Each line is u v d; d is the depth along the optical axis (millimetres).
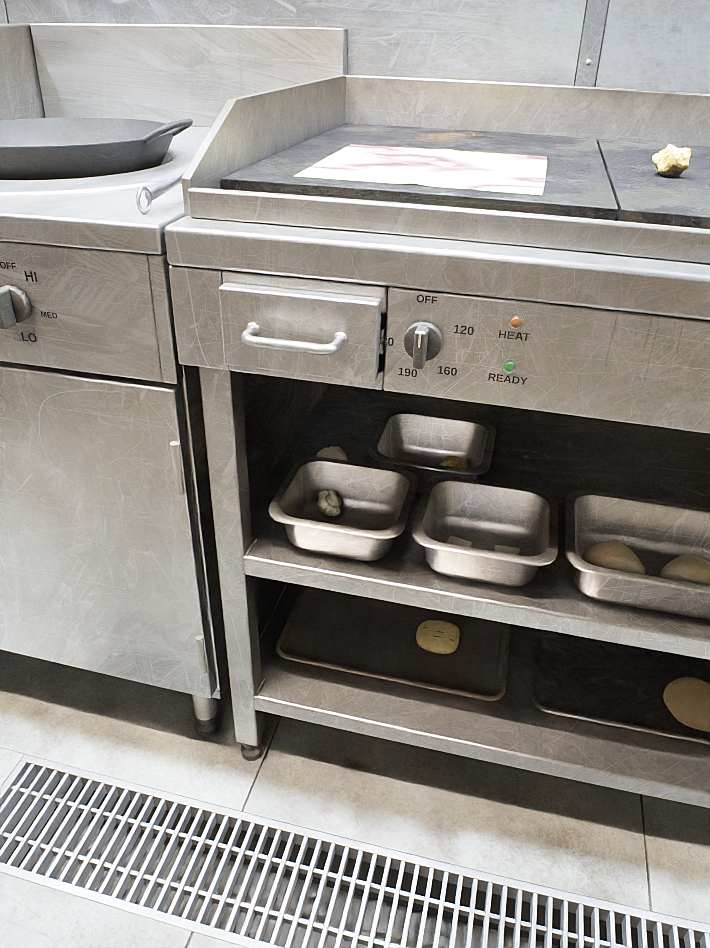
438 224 679
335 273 689
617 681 1115
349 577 909
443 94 1190
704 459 1172
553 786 1136
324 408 1292
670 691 1092
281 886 1120
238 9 1262
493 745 1014
